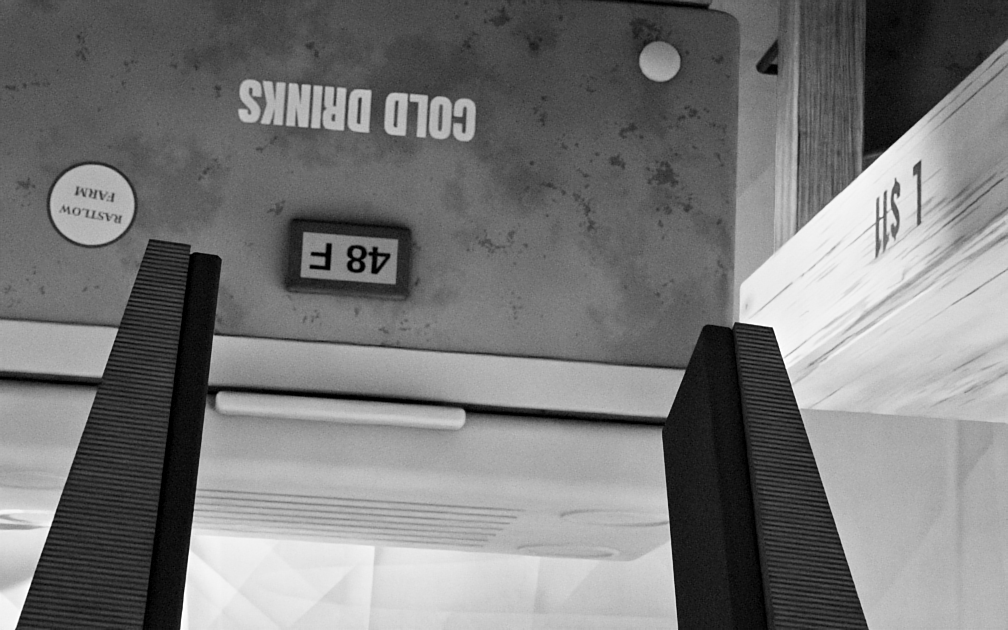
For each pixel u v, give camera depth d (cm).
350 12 167.4
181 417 12.6
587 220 166.7
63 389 158.6
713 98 170.2
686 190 168.3
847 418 215.2
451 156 166.3
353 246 162.5
